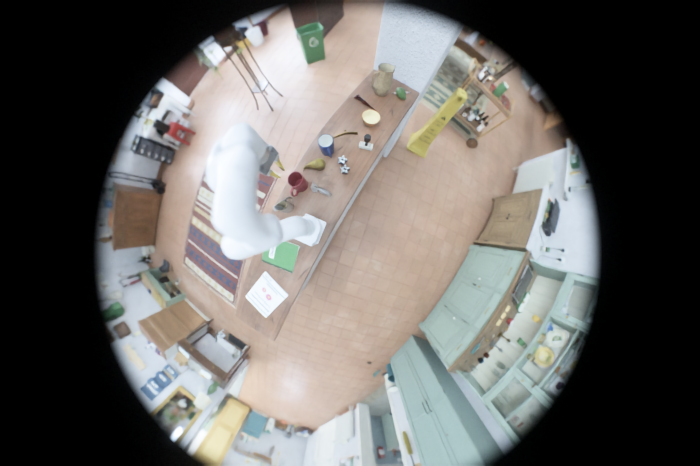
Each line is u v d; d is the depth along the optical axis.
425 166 1.540
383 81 0.464
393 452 1.557
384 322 1.905
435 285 1.814
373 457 1.223
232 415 2.000
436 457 0.493
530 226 0.888
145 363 0.689
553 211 0.685
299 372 2.115
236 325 1.950
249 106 1.342
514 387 0.575
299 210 0.697
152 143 0.906
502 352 0.883
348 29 1.018
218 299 1.868
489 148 1.436
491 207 1.610
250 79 1.225
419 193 1.605
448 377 1.198
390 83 0.477
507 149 1.409
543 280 0.780
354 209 1.645
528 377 0.470
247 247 0.251
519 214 1.058
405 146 1.498
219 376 1.224
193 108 1.238
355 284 1.802
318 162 0.599
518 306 0.885
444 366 1.415
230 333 1.981
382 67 0.420
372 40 1.089
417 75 0.459
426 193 1.603
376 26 0.982
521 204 1.053
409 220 1.664
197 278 1.808
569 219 0.599
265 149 0.276
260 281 0.759
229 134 0.191
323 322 1.903
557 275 0.604
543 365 0.454
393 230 1.686
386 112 0.598
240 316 0.812
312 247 0.730
